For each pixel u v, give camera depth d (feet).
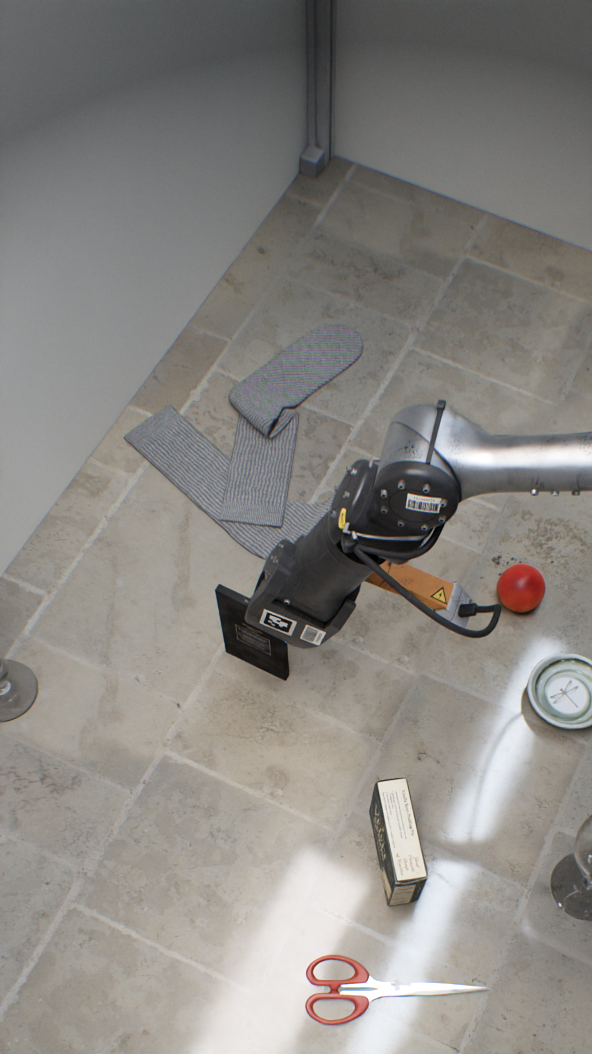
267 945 3.383
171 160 3.770
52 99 3.040
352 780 3.629
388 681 3.791
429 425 2.397
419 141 4.626
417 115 4.523
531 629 3.910
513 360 4.437
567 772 3.683
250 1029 3.275
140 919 3.396
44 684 3.715
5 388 3.417
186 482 4.074
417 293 4.562
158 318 4.169
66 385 3.749
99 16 3.079
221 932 3.392
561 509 4.138
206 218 4.190
